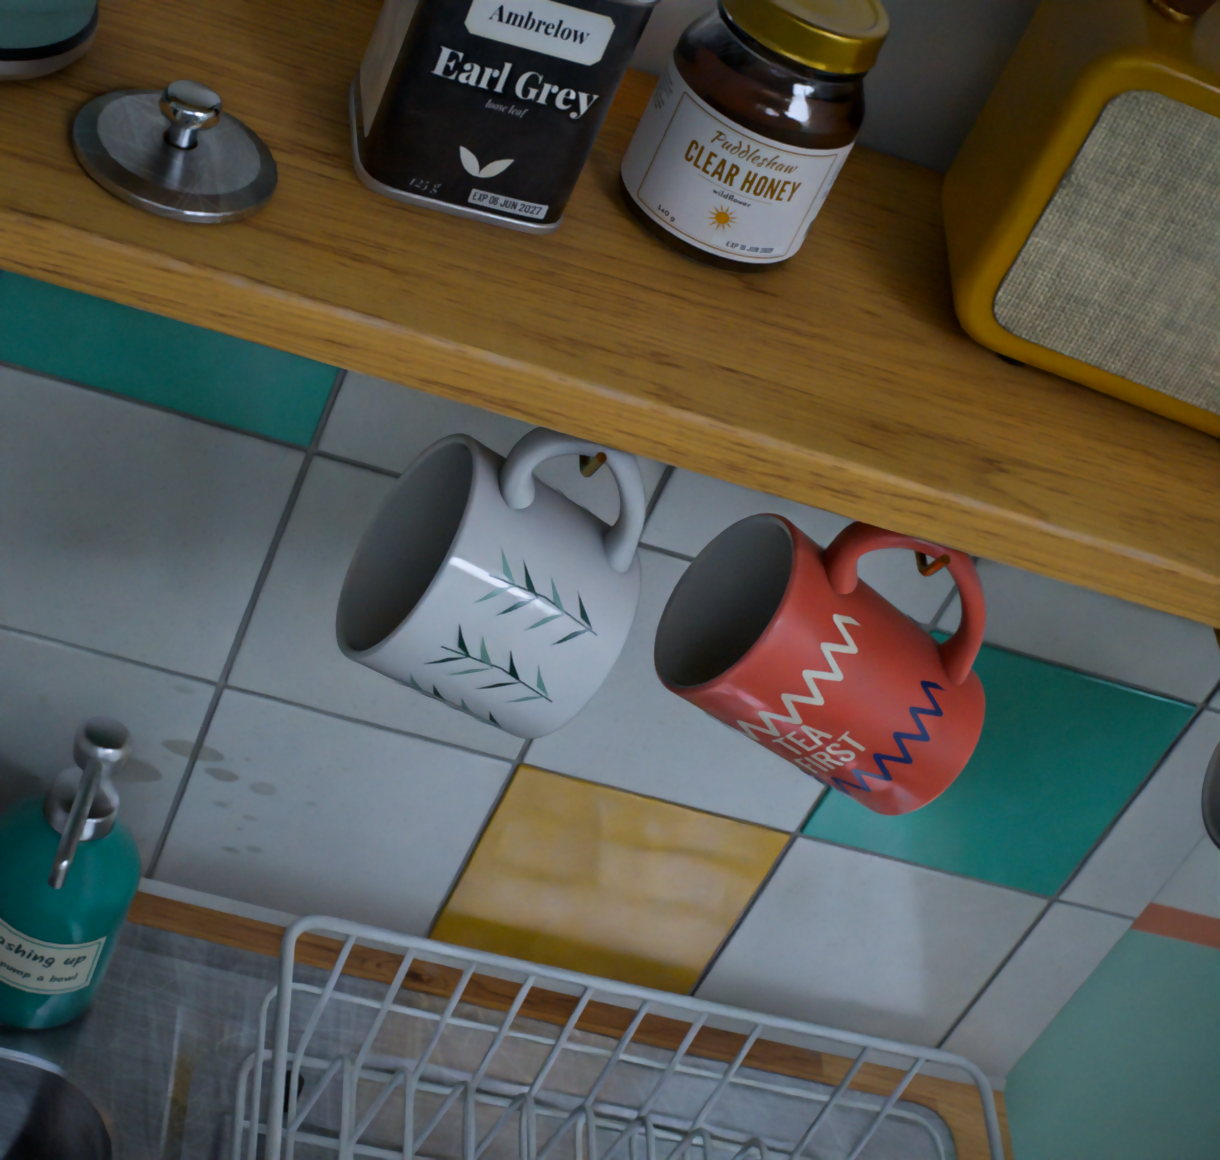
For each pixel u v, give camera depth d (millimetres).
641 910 1214
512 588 795
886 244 865
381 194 766
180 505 1037
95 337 977
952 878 1197
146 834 1179
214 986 1171
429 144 754
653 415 735
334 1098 1154
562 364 731
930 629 1085
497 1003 1231
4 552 1056
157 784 1155
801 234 807
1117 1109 1346
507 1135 1174
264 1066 1153
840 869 1192
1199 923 1234
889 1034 1283
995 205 793
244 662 1100
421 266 744
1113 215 776
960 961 1241
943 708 848
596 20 728
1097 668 1098
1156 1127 1358
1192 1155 1378
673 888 1202
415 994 1211
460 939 1231
